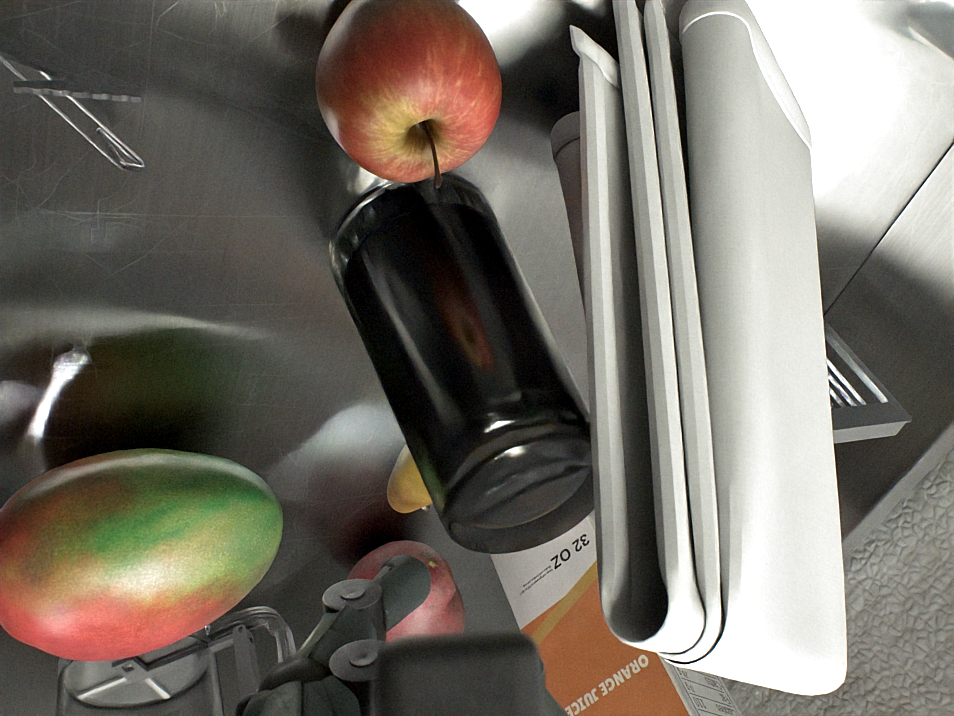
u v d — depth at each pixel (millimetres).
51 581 312
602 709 419
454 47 246
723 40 287
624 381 235
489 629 608
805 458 277
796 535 259
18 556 313
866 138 399
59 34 259
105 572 316
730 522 214
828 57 359
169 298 336
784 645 233
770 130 314
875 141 402
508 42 308
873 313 452
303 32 283
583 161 253
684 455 227
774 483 245
